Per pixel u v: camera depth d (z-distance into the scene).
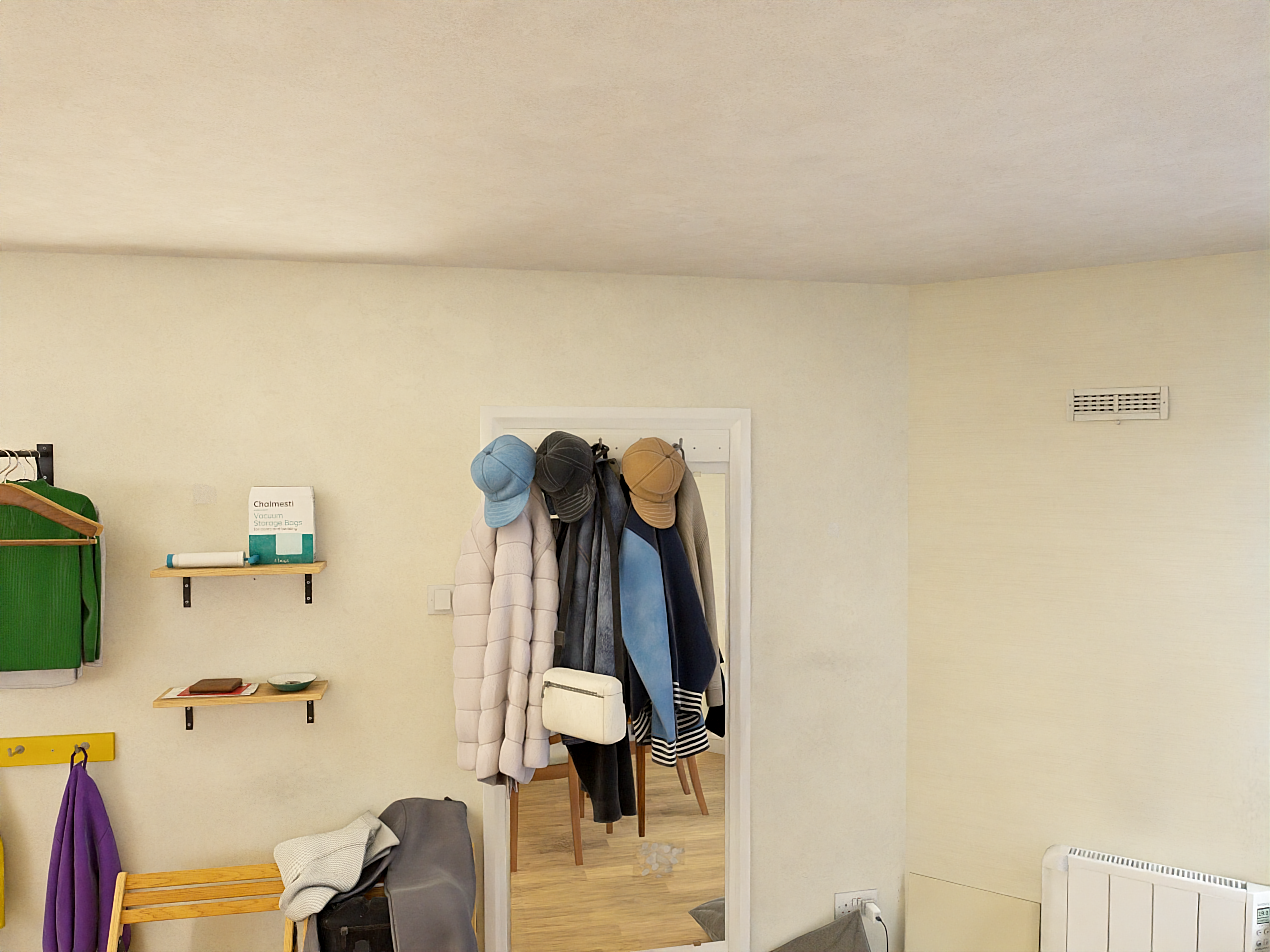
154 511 2.473
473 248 2.392
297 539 2.486
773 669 2.853
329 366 2.559
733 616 2.807
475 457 2.500
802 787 2.882
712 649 2.563
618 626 2.389
